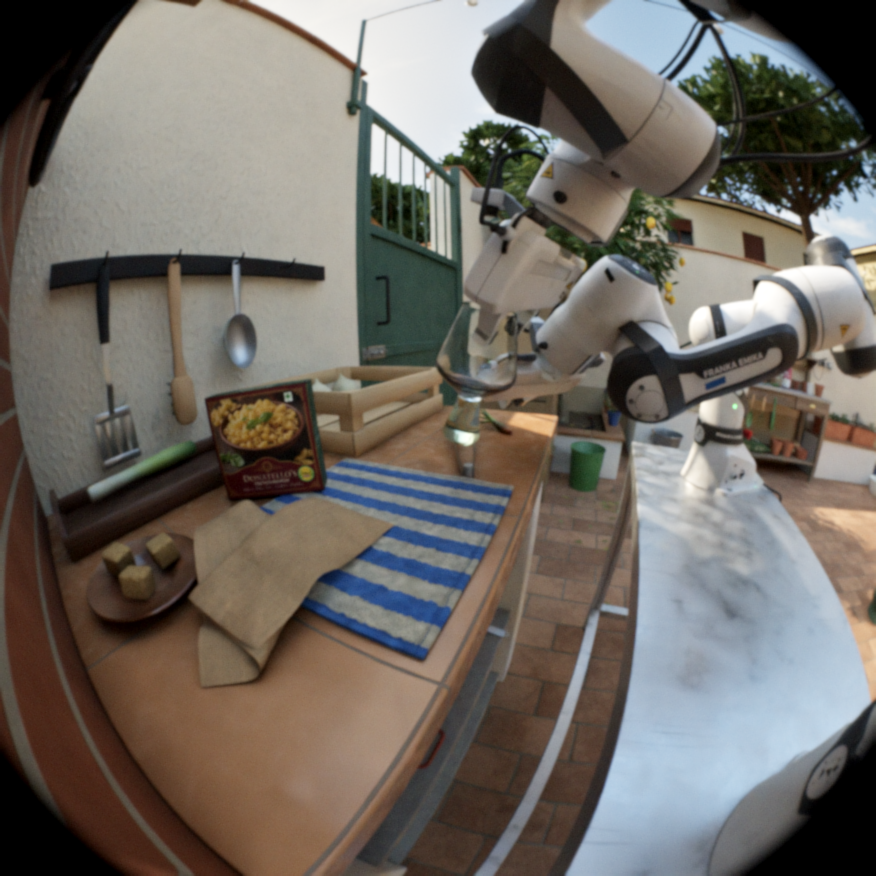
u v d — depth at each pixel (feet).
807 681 0.368
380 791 0.305
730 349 0.804
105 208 0.870
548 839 1.152
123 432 1.275
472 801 1.668
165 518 1.026
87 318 1.014
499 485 1.307
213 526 0.831
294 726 0.405
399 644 0.603
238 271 1.742
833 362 5.510
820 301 0.542
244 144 1.537
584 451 7.651
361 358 3.431
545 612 3.974
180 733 0.313
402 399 2.734
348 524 0.956
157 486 1.245
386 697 0.490
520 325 1.190
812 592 0.712
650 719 0.580
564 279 1.118
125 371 1.314
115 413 1.222
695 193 0.457
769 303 0.717
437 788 1.716
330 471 1.465
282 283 2.306
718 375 0.870
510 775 1.898
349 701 0.475
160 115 0.837
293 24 1.075
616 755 0.506
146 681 0.390
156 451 1.570
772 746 0.257
